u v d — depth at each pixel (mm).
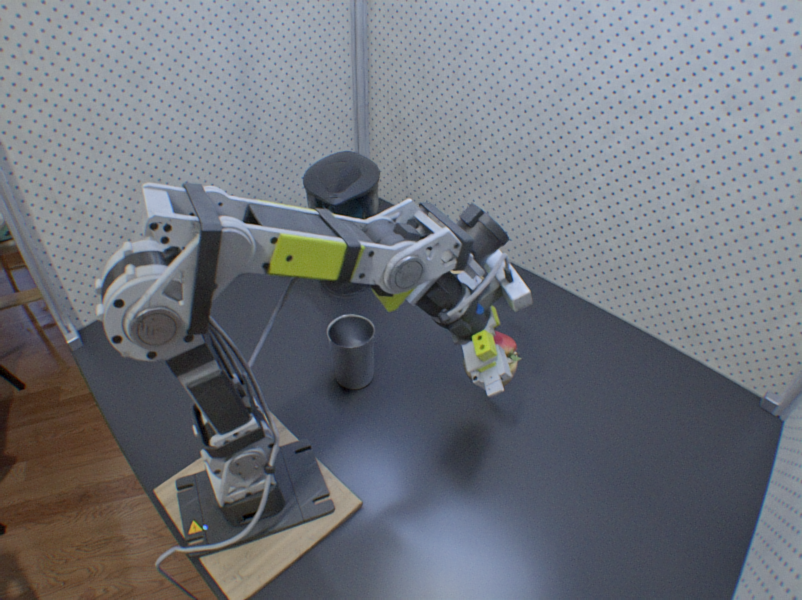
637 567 539
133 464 651
